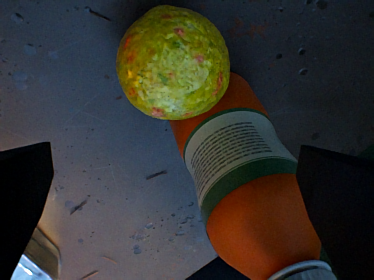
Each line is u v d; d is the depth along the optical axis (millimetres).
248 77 230
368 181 79
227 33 210
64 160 238
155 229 294
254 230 152
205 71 166
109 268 312
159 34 164
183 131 203
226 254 162
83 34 193
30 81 202
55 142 229
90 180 252
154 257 315
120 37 199
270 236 149
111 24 193
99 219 275
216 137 185
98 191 259
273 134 189
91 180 252
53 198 255
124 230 288
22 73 199
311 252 149
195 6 197
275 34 216
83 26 191
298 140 270
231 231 157
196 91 168
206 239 315
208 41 167
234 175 164
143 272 325
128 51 169
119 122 230
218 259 1393
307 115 257
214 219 163
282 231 149
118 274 320
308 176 106
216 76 171
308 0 207
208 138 188
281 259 147
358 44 231
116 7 189
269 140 179
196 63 164
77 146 234
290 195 154
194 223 300
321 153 98
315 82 242
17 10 179
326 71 239
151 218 286
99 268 310
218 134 185
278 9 207
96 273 310
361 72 245
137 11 192
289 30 216
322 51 229
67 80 207
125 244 298
